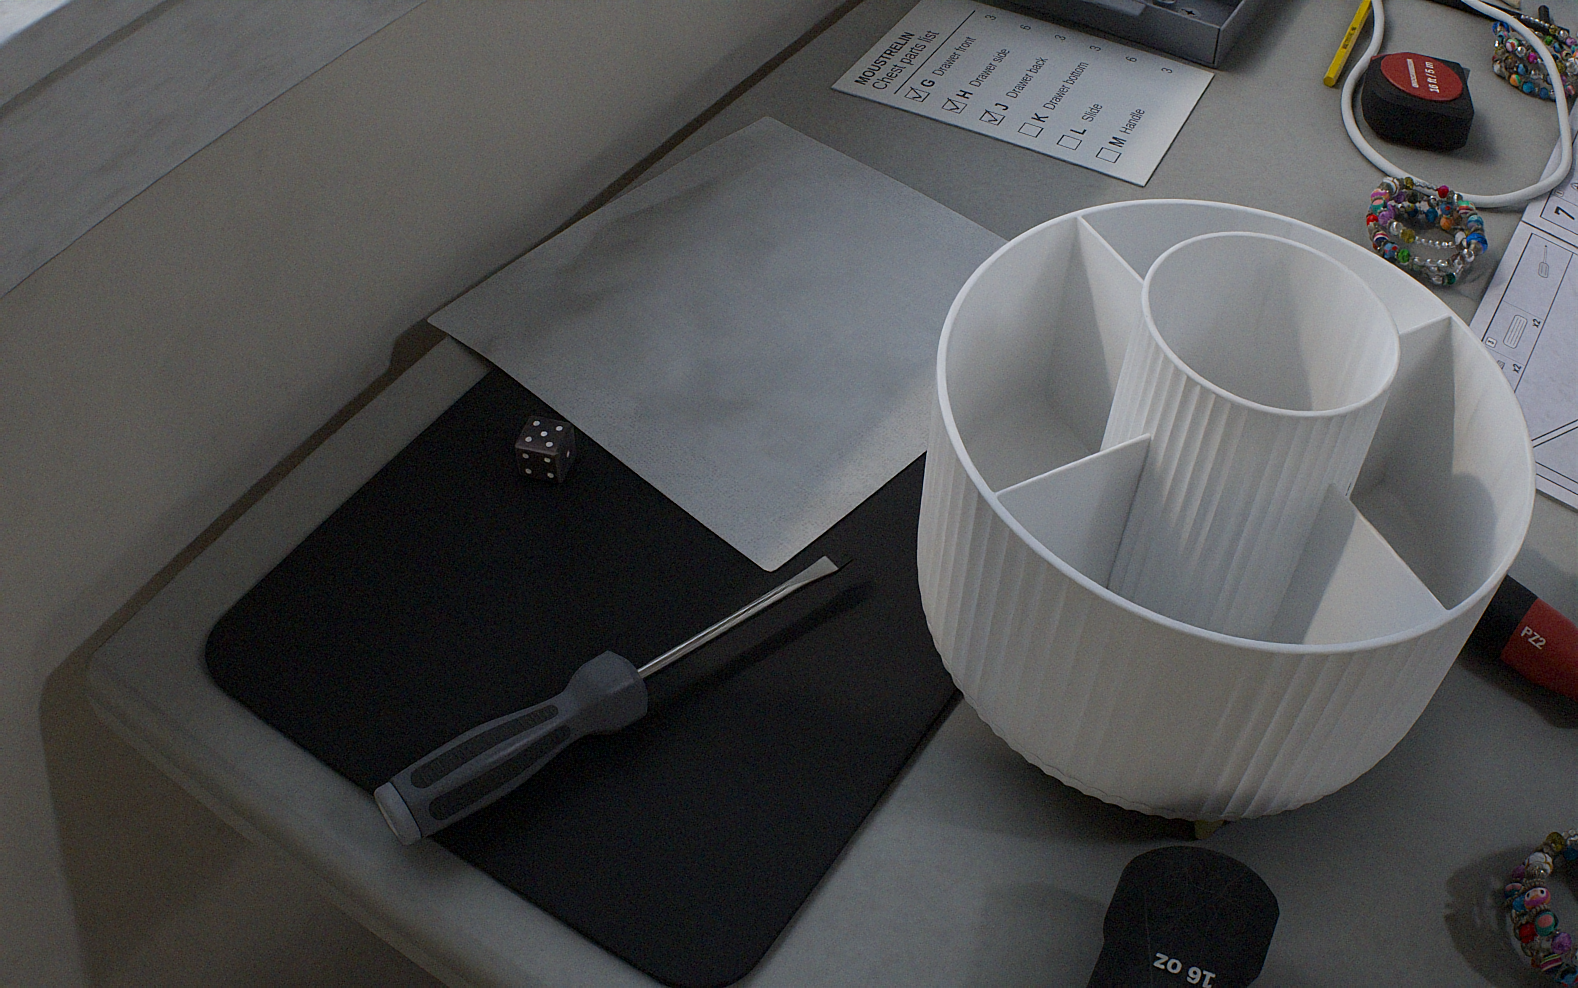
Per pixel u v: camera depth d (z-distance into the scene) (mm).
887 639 592
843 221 771
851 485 647
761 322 717
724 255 752
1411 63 845
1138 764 484
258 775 550
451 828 532
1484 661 585
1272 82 886
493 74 731
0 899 638
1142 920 461
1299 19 945
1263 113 861
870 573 615
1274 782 483
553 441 638
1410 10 965
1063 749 499
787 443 663
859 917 514
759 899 515
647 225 770
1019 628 478
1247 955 453
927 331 714
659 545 625
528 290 739
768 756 555
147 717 572
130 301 586
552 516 636
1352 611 477
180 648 591
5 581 580
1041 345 596
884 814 543
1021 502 470
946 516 501
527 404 682
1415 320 544
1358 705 454
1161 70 888
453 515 636
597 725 546
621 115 843
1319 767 481
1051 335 596
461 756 522
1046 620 464
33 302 540
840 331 713
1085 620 449
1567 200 805
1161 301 505
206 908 792
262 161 620
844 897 520
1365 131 853
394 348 755
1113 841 534
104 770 678
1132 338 488
